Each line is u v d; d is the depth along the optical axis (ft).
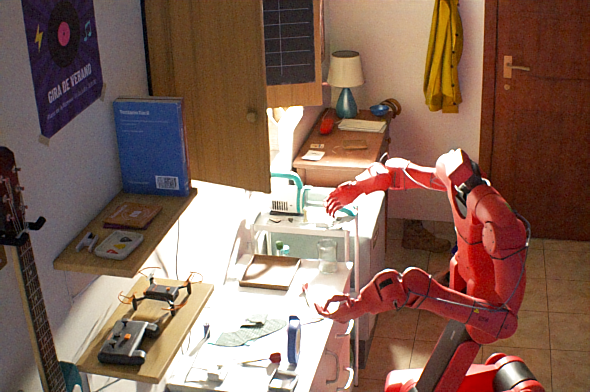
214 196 8.866
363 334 11.334
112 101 6.098
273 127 10.448
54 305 5.504
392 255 15.128
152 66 6.792
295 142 12.520
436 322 13.055
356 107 13.852
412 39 14.343
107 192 6.260
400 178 9.866
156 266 7.349
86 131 5.839
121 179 6.500
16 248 4.535
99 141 6.062
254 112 6.497
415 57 14.473
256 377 7.747
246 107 6.516
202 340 8.340
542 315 13.039
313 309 8.805
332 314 7.639
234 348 8.192
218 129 6.734
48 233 5.379
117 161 6.403
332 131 13.329
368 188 9.870
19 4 4.771
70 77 5.524
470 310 7.557
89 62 5.782
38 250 5.255
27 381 5.150
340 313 7.602
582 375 11.491
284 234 10.934
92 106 5.902
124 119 6.140
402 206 15.791
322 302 8.930
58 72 5.350
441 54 13.744
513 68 13.932
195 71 6.607
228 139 6.727
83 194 5.861
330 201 9.963
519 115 14.471
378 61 14.667
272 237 10.991
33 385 5.229
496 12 13.739
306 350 8.125
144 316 6.401
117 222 5.865
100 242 5.674
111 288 6.425
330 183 12.252
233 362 7.979
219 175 6.924
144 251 5.535
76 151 5.709
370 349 12.475
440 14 13.558
